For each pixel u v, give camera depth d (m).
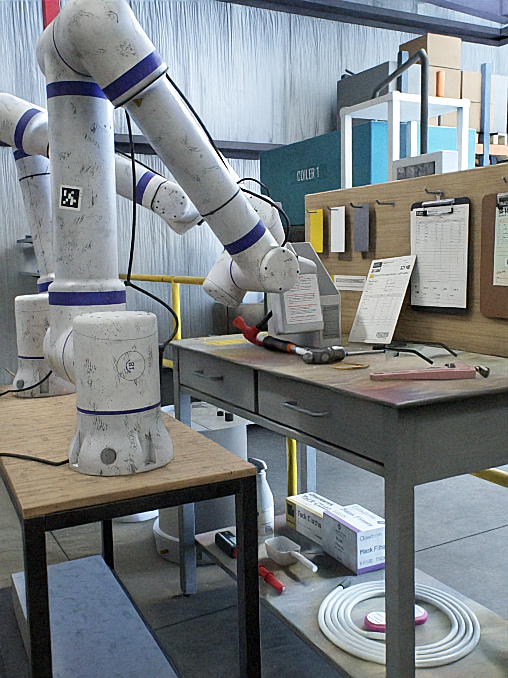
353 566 2.127
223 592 2.431
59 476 1.241
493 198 1.772
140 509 1.176
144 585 2.498
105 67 1.244
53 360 1.417
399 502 1.348
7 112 1.934
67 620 1.795
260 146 7.051
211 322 7.179
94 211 1.372
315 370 1.678
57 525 1.116
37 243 2.119
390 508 1.369
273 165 5.712
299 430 1.682
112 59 1.235
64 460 1.284
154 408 1.287
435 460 1.394
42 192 2.095
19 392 1.963
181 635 2.167
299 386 1.642
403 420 1.334
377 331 2.066
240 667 1.322
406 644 1.390
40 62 1.405
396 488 1.347
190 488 1.214
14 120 1.929
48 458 1.354
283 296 1.931
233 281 1.547
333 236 2.378
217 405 2.063
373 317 2.109
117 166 1.908
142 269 6.764
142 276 4.401
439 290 1.960
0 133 1.958
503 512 3.106
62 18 1.243
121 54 1.233
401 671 1.390
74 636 1.719
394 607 1.383
